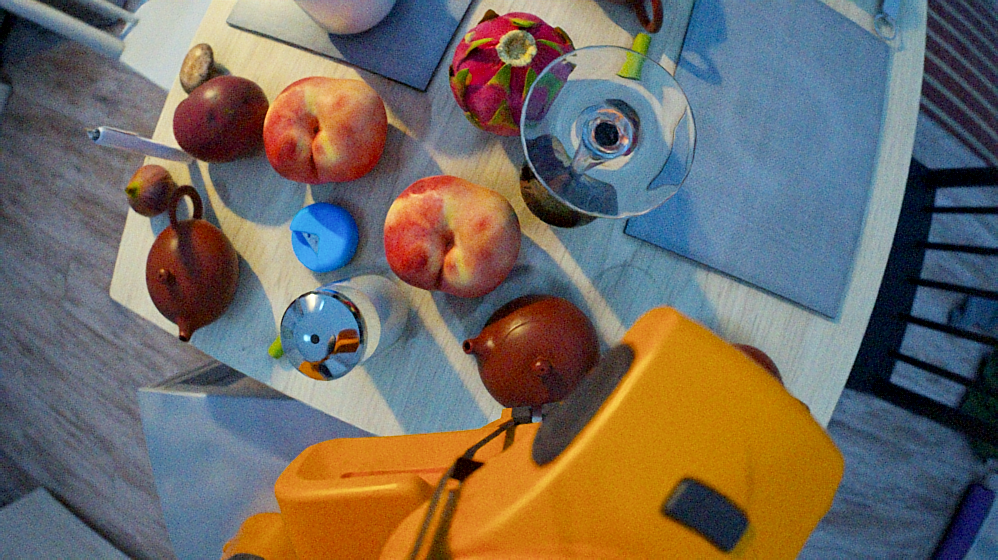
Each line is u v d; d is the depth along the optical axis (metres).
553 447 0.103
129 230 0.437
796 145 0.415
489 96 0.330
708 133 0.416
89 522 1.248
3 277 1.206
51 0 0.898
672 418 0.099
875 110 0.410
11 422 1.237
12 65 1.163
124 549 1.248
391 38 0.417
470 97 0.342
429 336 0.436
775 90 0.412
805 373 0.432
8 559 0.830
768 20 0.408
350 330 0.306
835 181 0.416
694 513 0.095
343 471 0.198
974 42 1.094
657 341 0.101
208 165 0.432
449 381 0.438
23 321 1.212
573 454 0.097
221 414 0.587
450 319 0.435
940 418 0.555
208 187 0.433
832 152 0.414
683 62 0.413
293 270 0.436
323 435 0.585
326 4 0.336
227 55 0.425
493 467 0.120
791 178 0.417
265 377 0.442
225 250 0.397
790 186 0.417
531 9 0.419
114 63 1.159
